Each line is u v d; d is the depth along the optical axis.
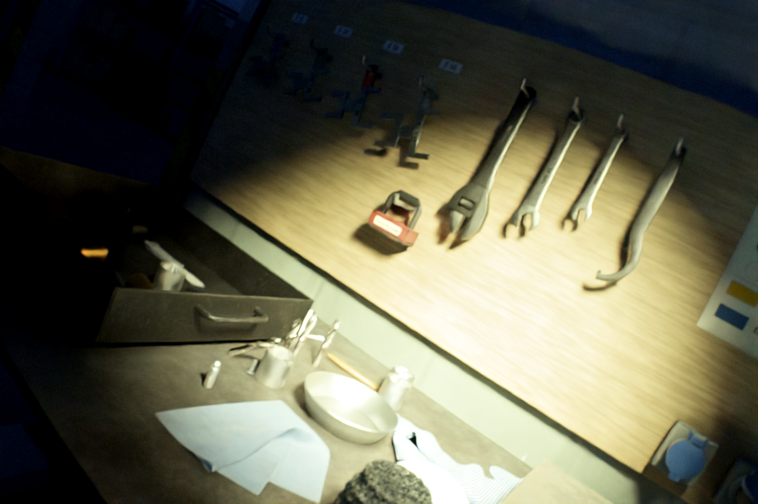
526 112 0.935
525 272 0.941
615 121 0.891
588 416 0.860
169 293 0.662
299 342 0.880
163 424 0.547
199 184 1.373
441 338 1.004
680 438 0.753
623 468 0.844
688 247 0.813
